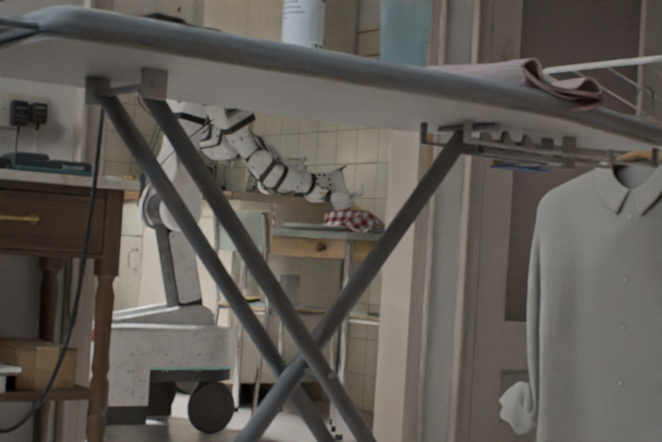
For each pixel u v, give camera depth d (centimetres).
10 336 281.4
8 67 142.2
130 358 427.9
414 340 349.5
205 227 543.6
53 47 124.8
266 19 560.9
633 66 404.4
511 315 374.3
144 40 122.4
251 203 529.8
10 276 281.1
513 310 374.8
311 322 549.3
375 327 537.9
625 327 211.9
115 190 258.8
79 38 119.5
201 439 435.6
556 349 222.1
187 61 128.8
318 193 473.5
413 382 349.6
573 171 388.9
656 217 208.1
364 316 459.7
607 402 214.4
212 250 153.8
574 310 221.6
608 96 397.6
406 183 352.6
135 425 458.5
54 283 281.4
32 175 245.8
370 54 552.6
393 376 351.9
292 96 153.0
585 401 219.0
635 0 404.4
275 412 153.3
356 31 560.7
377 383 357.4
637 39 405.3
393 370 352.1
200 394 445.2
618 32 399.9
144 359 430.9
